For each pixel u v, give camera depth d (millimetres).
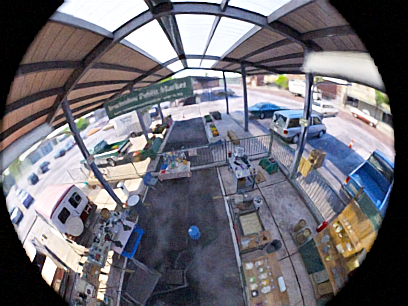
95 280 1142
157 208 4048
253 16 1417
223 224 3171
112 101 2314
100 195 4908
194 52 5377
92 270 1340
